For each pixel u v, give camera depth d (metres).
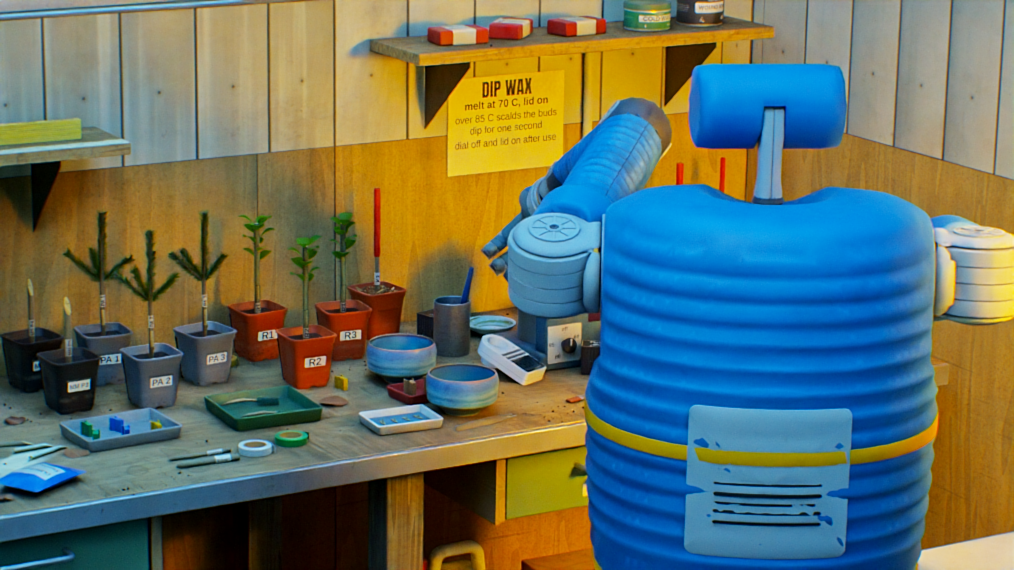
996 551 4.470
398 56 4.830
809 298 3.377
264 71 4.834
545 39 4.948
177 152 4.783
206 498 4.140
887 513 3.485
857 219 3.425
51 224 4.692
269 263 4.932
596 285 3.558
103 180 4.723
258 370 4.759
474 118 5.077
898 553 3.526
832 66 3.562
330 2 4.869
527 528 5.374
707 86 3.514
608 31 5.055
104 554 4.110
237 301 4.916
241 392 4.543
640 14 5.053
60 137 4.551
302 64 4.870
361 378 4.718
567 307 3.584
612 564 3.577
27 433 4.375
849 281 3.388
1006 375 4.810
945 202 4.902
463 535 5.298
